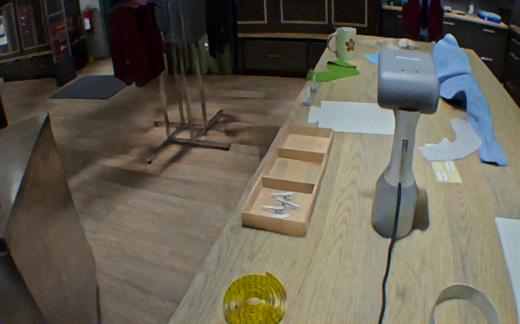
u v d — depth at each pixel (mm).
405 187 568
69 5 5699
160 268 1866
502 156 771
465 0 3818
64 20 5042
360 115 1042
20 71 6099
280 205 708
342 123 1004
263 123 3289
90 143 3251
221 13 2449
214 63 3135
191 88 4271
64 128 3659
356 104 1112
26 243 826
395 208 578
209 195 2415
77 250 1423
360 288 525
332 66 1446
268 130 3162
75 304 1151
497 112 1025
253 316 487
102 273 1829
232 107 3659
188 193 2451
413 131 534
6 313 739
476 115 941
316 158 828
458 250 557
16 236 762
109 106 4067
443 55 1240
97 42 6219
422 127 958
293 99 3725
